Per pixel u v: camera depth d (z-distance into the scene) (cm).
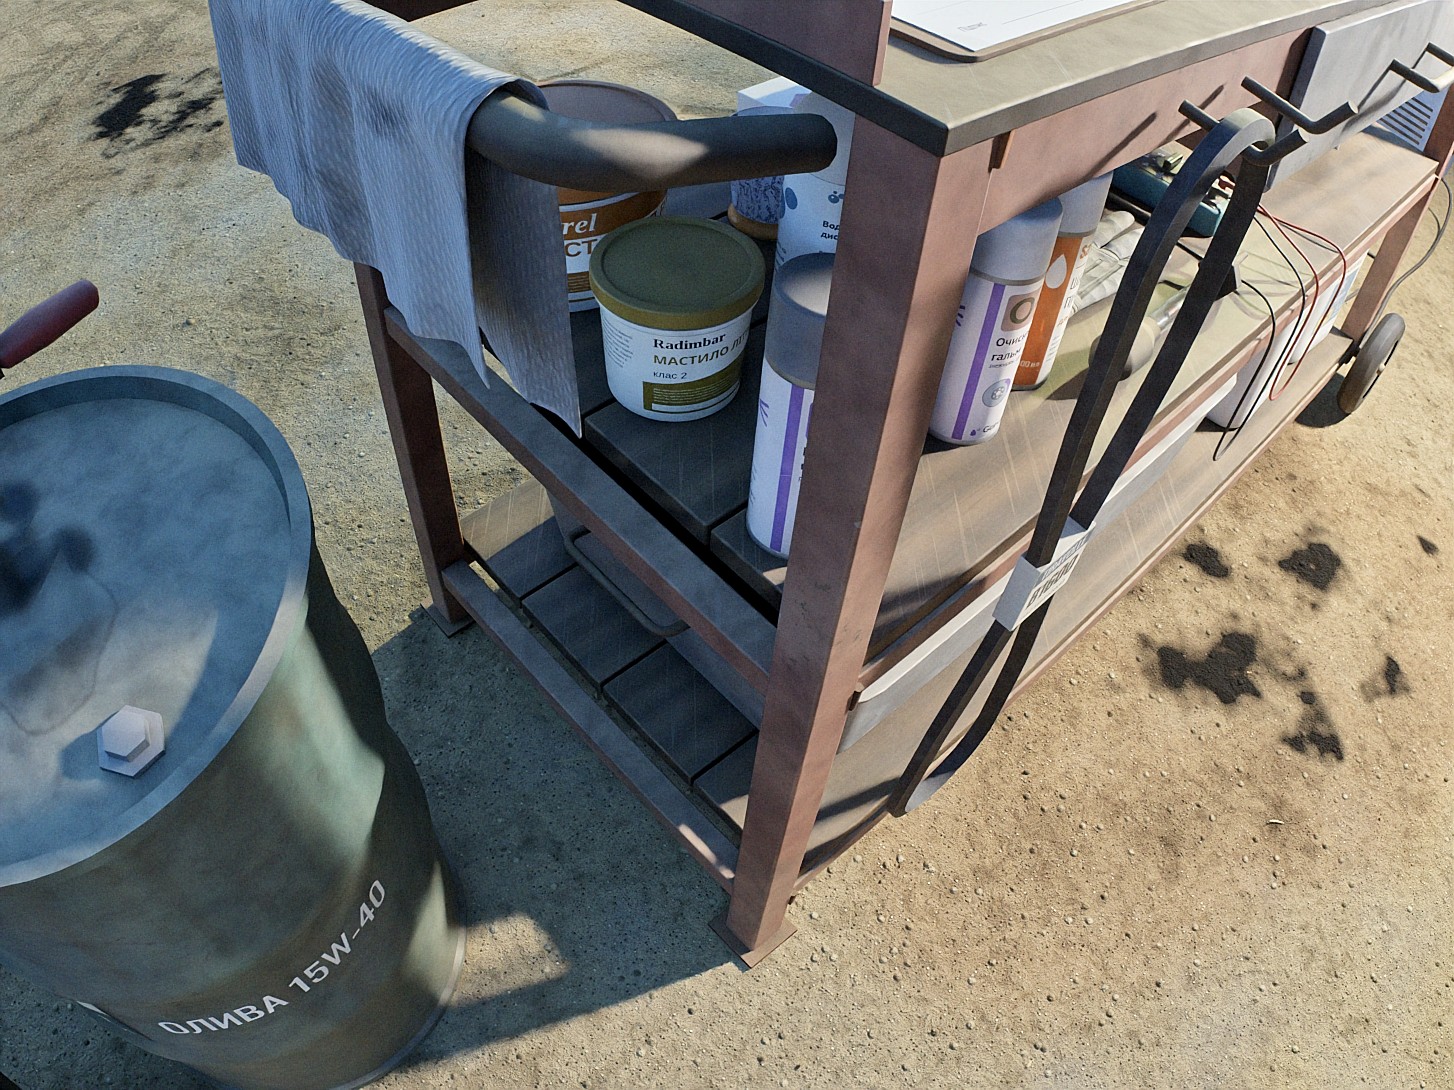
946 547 71.2
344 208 44.9
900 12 38.6
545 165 32.0
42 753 49.4
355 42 36.1
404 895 80.3
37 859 43.8
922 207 36.5
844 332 43.5
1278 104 47.7
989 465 76.3
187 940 55.7
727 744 102.6
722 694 105.4
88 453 63.3
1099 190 67.3
